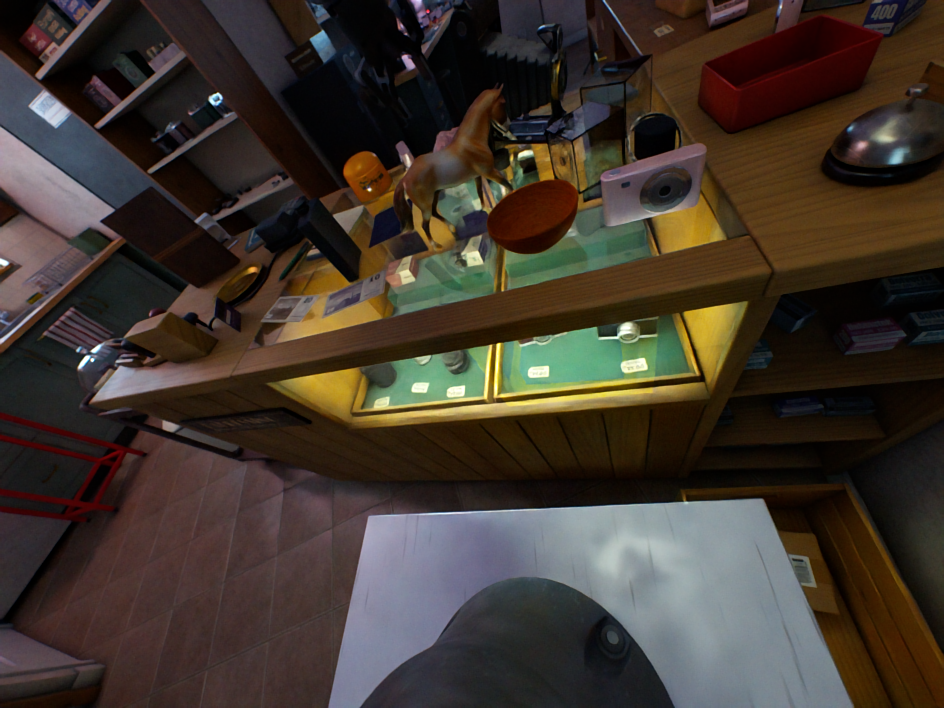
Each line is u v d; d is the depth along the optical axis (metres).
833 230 0.288
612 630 0.282
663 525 0.320
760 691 0.240
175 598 1.486
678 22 0.726
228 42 1.513
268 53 1.718
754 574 0.276
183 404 0.758
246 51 1.596
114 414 1.191
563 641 0.228
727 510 0.307
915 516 0.627
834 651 0.702
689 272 0.322
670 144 0.383
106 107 1.610
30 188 2.296
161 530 1.784
